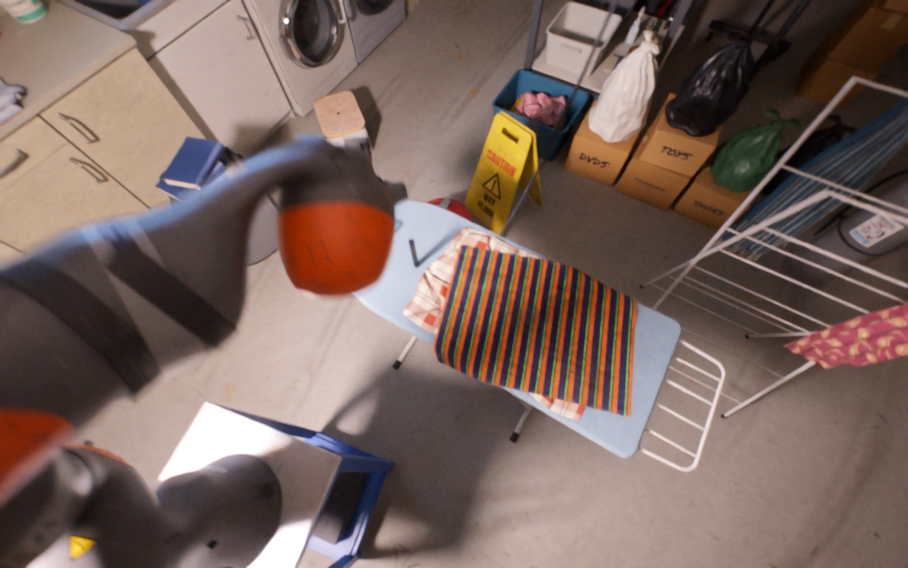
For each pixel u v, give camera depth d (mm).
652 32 1709
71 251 270
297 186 387
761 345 1843
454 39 2876
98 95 1550
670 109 1803
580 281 1041
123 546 491
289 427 1362
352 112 2303
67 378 251
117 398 291
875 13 2075
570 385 927
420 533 1561
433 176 2334
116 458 559
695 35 2814
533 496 1605
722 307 1929
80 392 260
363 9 2514
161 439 1743
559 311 1007
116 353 264
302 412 1775
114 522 496
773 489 1590
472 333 989
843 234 1695
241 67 2081
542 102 2279
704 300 1947
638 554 1510
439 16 3000
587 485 1616
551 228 2154
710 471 1624
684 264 1437
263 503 810
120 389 287
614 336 975
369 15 2634
